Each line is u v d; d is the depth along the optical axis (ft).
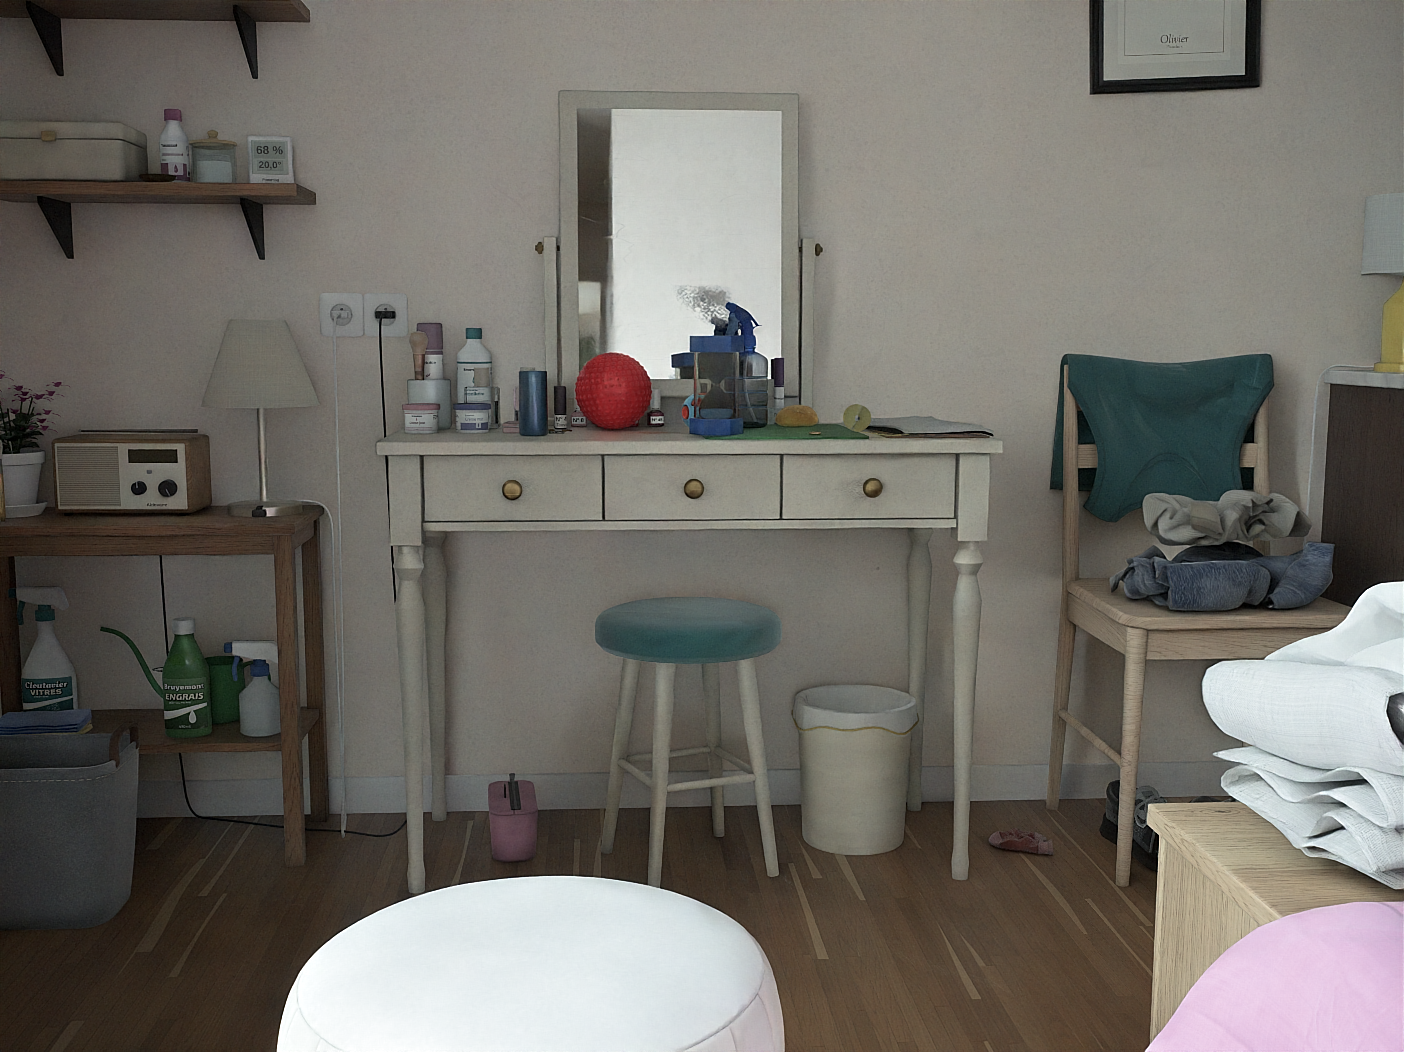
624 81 8.949
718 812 8.949
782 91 9.022
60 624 9.155
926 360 9.308
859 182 9.129
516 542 9.284
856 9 8.986
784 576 9.433
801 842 8.903
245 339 8.397
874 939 7.492
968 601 8.048
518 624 9.356
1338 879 4.281
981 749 9.683
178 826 9.164
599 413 8.410
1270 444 9.539
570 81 8.926
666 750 8.041
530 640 9.375
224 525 8.173
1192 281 9.358
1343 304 9.447
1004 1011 6.704
